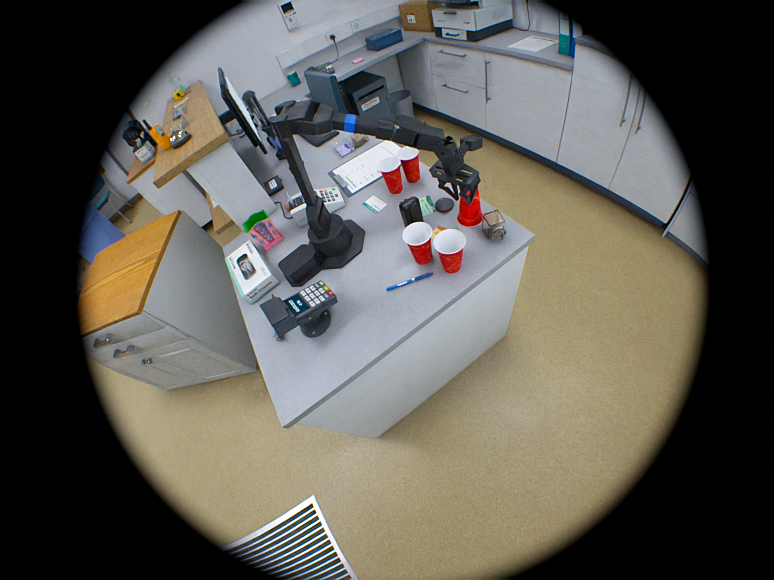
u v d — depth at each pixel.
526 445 1.084
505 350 1.318
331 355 0.712
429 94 2.416
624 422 1.018
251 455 1.330
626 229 1.485
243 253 0.951
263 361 0.753
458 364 1.195
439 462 1.134
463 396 1.256
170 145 0.931
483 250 0.770
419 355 0.849
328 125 0.560
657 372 1.072
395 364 0.786
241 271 0.937
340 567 0.977
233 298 1.575
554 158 1.752
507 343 1.333
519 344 1.316
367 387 0.779
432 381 1.132
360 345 0.707
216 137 0.824
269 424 1.401
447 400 1.264
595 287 1.361
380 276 0.810
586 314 1.303
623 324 1.227
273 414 1.426
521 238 0.760
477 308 0.873
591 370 1.166
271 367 0.736
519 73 1.555
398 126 0.580
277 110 0.574
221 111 1.971
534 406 1.156
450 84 2.116
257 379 1.564
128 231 3.173
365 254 0.872
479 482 1.056
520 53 1.443
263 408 1.458
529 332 1.334
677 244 1.340
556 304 1.371
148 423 1.572
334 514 1.108
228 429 1.436
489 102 1.913
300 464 1.257
